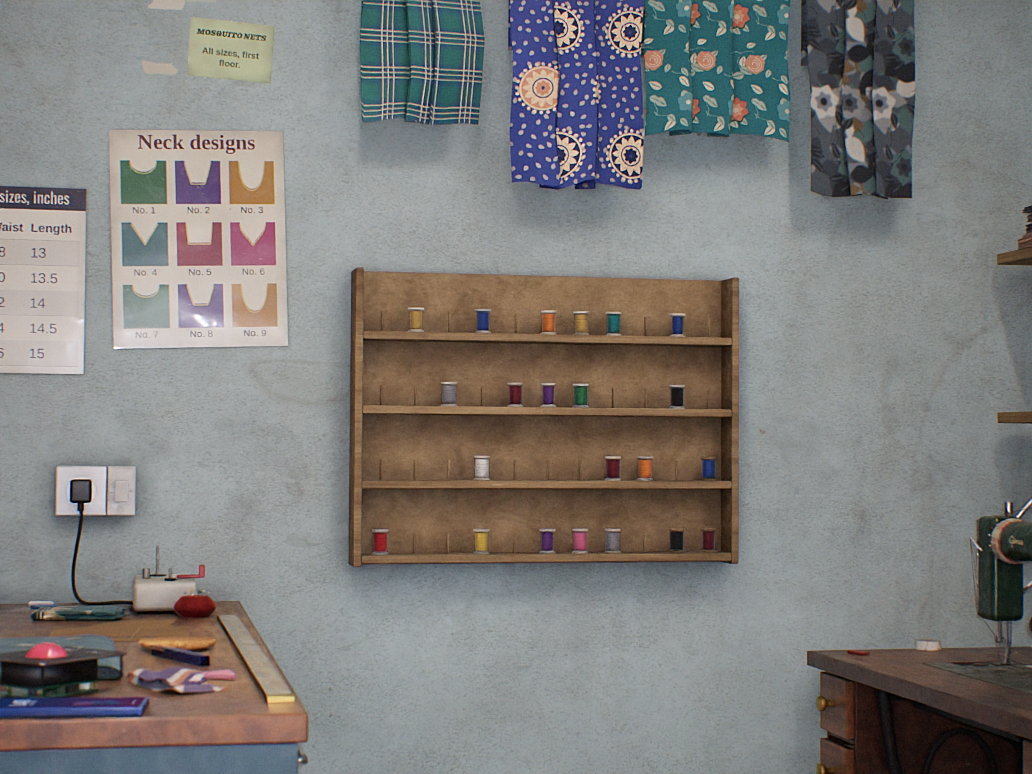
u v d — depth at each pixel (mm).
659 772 3241
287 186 3135
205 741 1768
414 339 3099
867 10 3263
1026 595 3402
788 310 3321
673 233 3279
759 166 3318
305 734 1788
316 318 3138
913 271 3375
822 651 3230
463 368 3177
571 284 3223
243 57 3125
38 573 3026
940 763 3132
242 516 3100
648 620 3245
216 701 1866
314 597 3121
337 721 3123
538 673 3200
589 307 3229
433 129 3192
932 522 3367
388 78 3082
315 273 3140
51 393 3040
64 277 3047
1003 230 3416
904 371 3365
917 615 3354
